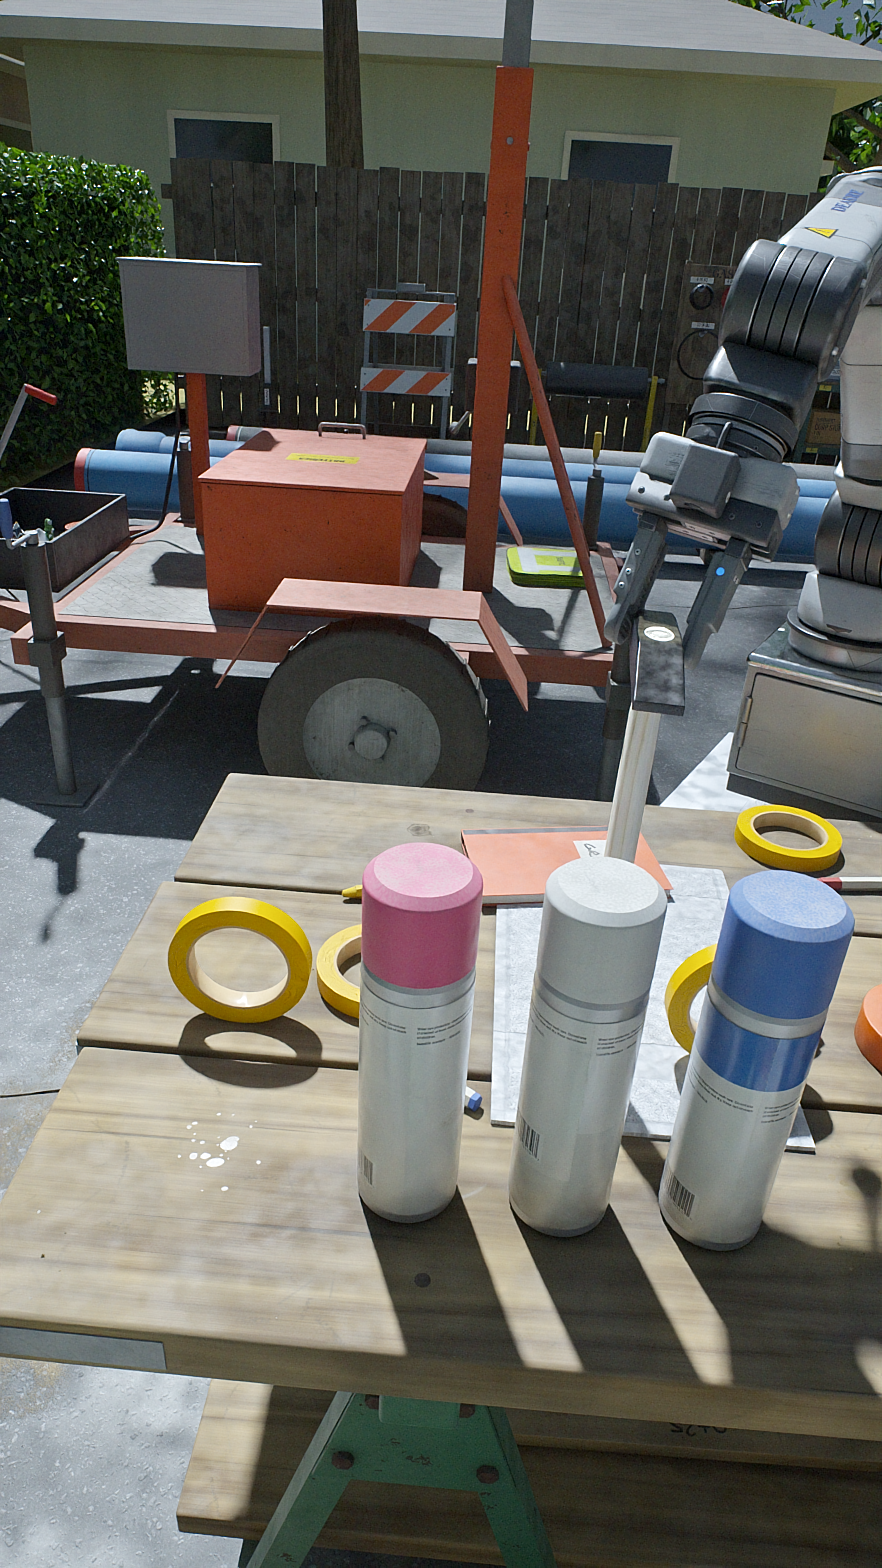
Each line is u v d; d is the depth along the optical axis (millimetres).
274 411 6846
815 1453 998
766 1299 605
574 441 7515
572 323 7128
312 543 2613
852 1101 753
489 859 994
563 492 2583
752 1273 620
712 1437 1008
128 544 3423
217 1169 668
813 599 1179
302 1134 698
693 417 644
